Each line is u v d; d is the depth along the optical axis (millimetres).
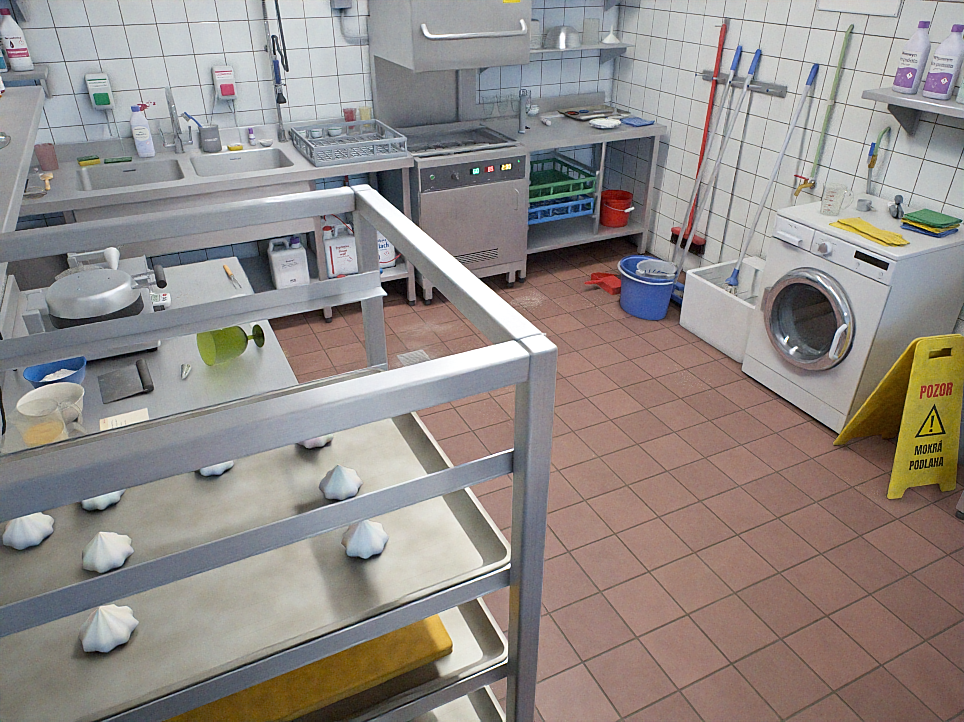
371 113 4206
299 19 3801
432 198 3824
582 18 4517
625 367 3576
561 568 2430
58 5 3325
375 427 891
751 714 1973
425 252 685
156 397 1759
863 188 3328
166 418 873
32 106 1774
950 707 1993
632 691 2032
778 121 3678
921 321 2917
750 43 3724
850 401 2973
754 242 4010
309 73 3950
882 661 2119
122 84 3584
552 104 4691
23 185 1284
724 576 2400
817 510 2679
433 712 861
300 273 3818
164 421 870
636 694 2024
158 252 3383
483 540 715
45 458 412
